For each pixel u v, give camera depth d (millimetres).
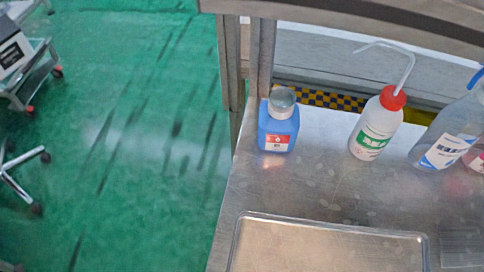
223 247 407
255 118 537
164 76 1721
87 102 1619
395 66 570
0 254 1096
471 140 377
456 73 537
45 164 1382
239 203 446
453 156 416
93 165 1382
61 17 2184
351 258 391
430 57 527
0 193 1277
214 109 1573
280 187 460
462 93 575
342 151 496
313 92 1343
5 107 1619
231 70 633
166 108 1581
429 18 152
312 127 525
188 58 1807
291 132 444
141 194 1299
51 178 1337
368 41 544
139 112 1567
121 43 1920
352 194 450
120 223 1219
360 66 595
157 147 1441
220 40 569
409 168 474
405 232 396
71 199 1276
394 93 380
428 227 412
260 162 486
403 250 393
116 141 1463
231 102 742
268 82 528
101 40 1953
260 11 179
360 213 432
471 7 137
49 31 2075
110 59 1828
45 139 1472
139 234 1193
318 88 677
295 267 388
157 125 1517
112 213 1244
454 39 158
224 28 554
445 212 424
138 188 1316
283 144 470
